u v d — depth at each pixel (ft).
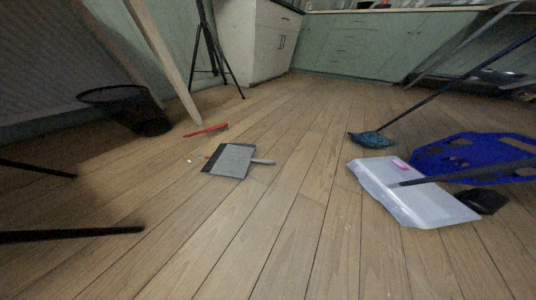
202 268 1.004
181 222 1.243
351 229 1.259
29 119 1.843
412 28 4.221
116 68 2.254
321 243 1.162
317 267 1.037
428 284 0.990
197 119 2.403
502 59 4.489
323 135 2.500
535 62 4.245
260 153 2.034
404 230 1.272
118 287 0.912
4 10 1.353
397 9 4.065
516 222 1.379
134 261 1.018
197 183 1.576
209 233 1.184
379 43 4.825
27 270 0.956
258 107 3.378
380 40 4.757
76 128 2.334
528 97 4.797
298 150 2.128
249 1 2.691
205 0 2.934
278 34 3.916
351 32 4.962
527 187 1.744
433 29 4.046
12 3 1.364
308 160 1.960
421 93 5.055
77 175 1.580
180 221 1.249
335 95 4.412
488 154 1.351
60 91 1.927
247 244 1.133
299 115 3.121
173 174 1.662
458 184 1.733
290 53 5.354
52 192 1.414
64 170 1.638
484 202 1.332
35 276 0.935
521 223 1.373
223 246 1.115
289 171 1.781
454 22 3.789
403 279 1.005
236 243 1.135
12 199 1.340
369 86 5.548
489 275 1.044
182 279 0.955
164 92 3.347
